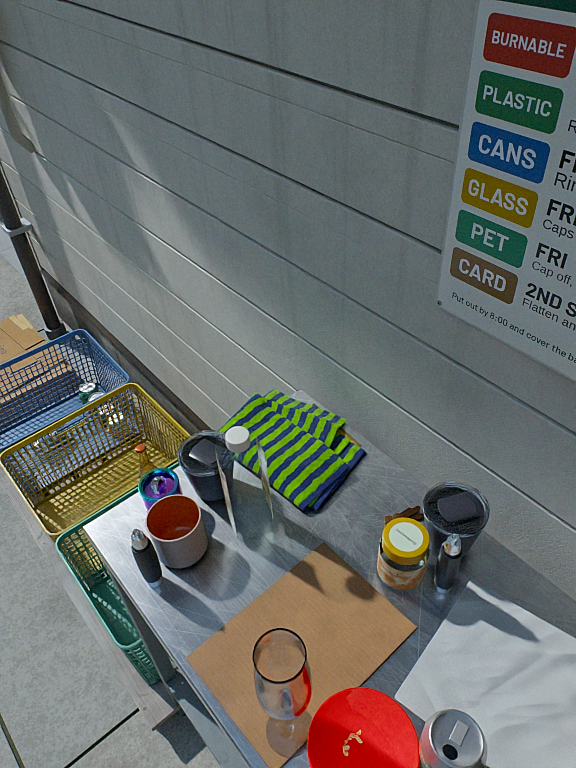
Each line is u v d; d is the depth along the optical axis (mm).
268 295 1144
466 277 735
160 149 1199
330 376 1109
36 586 1774
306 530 936
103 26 1141
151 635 1201
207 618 842
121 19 1096
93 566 1677
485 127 619
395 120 711
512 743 711
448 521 830
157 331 1746
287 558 903
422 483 988
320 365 1118
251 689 767
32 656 1625
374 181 785
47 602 1735
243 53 865
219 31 883
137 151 1284
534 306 678
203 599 863
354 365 1030
